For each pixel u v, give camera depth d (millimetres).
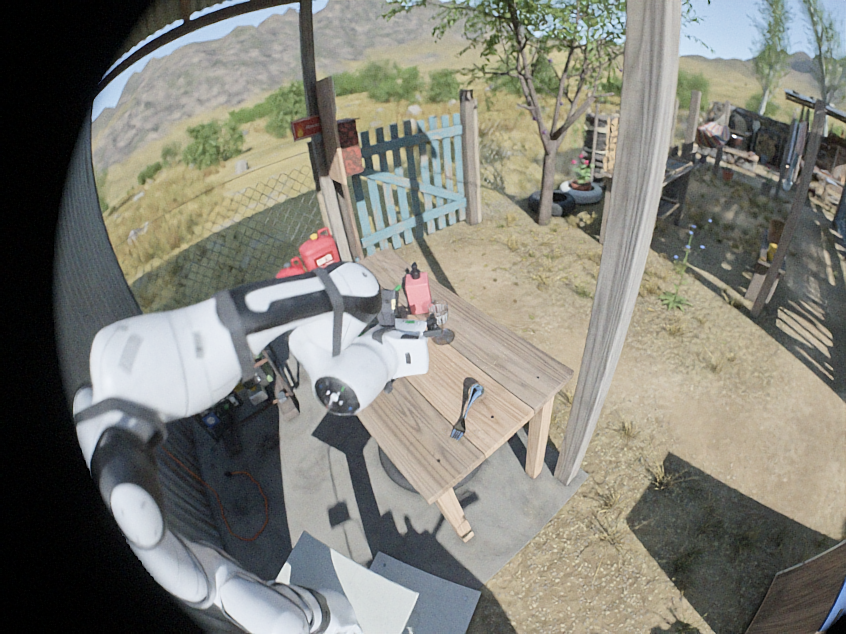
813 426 1415
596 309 786
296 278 342
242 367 262
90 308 552
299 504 1165
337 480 1314
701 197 4586
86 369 400
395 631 411
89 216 591
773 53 7677
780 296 2529
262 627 161
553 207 3636
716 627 667
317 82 1556
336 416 1622
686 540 1073
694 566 913
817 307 2378
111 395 108
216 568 201
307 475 1304
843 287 2658
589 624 817
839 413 1432
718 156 5483
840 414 1423
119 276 963
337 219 2162
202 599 110
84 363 394
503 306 2441
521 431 1616
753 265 2972
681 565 977
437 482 681
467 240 3262
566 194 3904
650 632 739
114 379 115
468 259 2971
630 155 556
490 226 3516
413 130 8102
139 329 159
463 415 839
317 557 526
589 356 875
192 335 214
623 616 828
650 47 427
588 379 920
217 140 10940
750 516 1089
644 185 565
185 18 651
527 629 815
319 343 416
